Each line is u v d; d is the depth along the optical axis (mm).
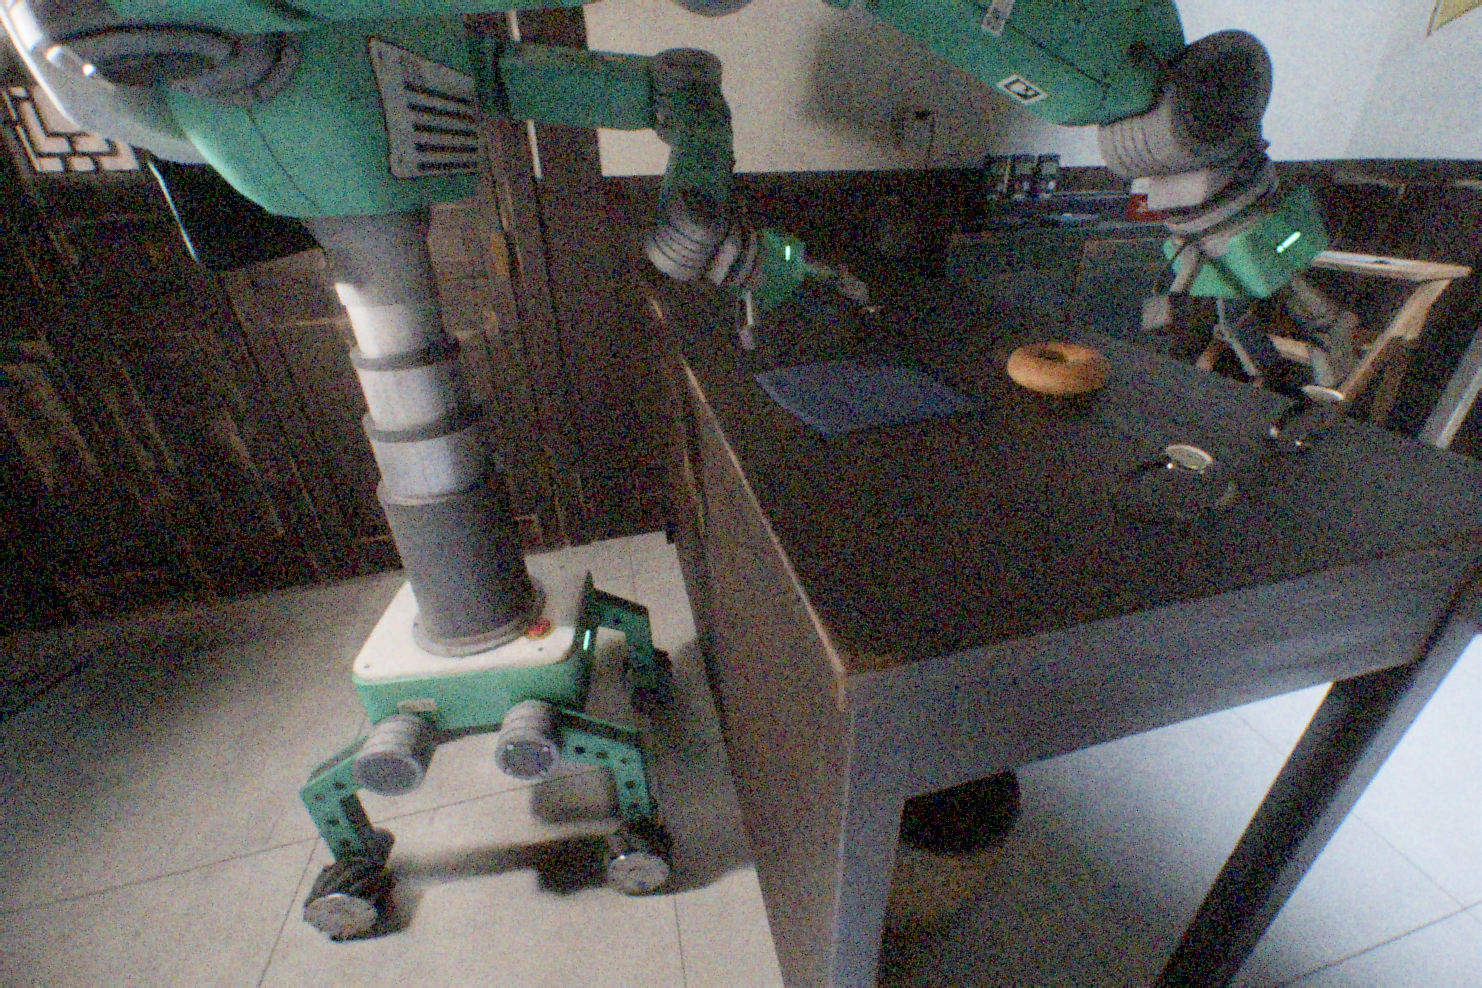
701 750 1187
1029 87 387
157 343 1329
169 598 1568
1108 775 1127
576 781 1131
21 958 893
